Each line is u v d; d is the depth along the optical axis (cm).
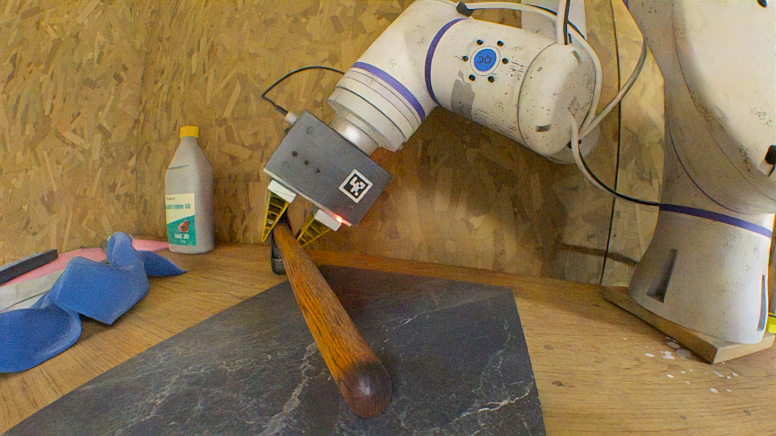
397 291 33.7
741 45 5.2
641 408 14.5
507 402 15.9
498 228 46.5
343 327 16.4
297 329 23.3
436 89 24.9
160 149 60.9
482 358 20.6
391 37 24.7
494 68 19.3
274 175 29.7
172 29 50.9
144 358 16.4
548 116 18.7
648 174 37.2
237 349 19.4
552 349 22.2
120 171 60.3
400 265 45.7
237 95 51.6
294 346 20.7
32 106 28.3
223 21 47.5
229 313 24.9
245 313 25.3
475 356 20.9
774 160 6.4
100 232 57.9
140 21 47.2
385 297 31.6
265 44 47.2
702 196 20.1
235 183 57.0
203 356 18.0
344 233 53.6
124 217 64.9
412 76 25.4
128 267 22.5
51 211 42.1
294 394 15.7
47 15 19.1
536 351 21.9
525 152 42.2
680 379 16.8
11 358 9.7
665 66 12.4
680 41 7.9
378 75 25.2
